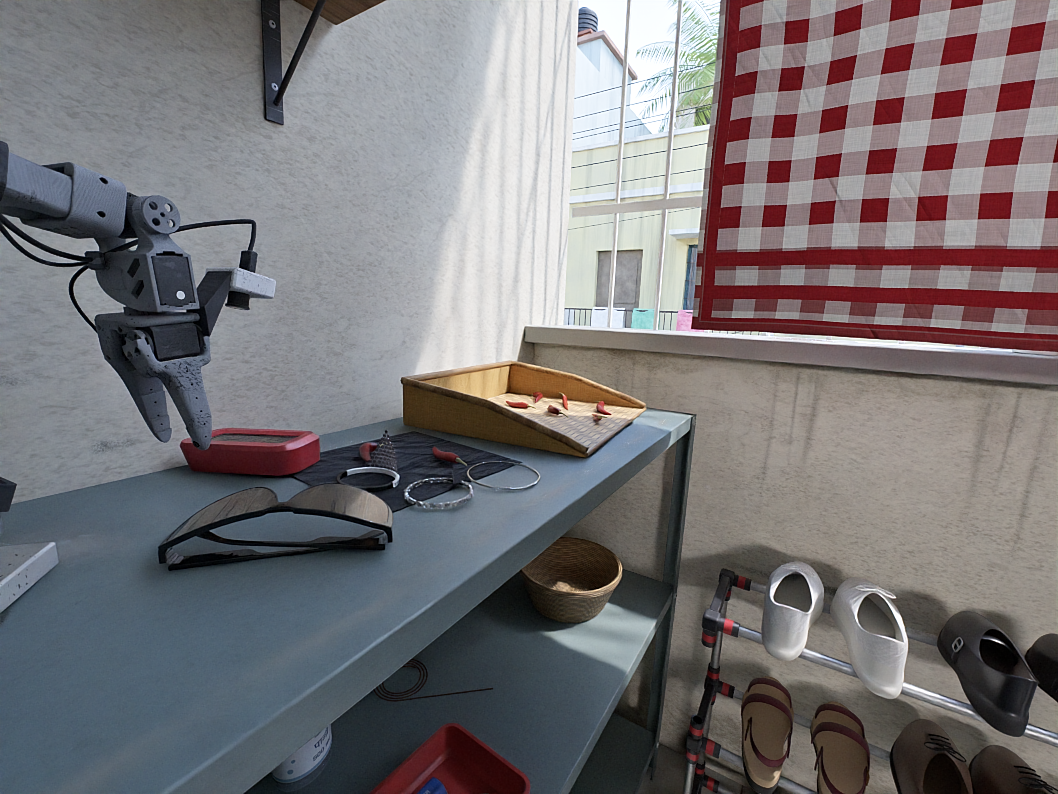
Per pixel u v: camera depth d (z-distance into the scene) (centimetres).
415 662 70.0
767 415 86.5
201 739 18.0
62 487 42.2
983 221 51.7
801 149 60.8
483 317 94.1
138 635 23.6
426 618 27.2
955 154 52.1
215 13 47.5
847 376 78.8
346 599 27.6
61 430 41.7
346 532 35.8
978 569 72.3
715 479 93.4
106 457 44.9
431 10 72.1
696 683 101.6
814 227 61.1
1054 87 46.9
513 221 98.6
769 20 59.9
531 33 95.3
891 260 56.8
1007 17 47.8
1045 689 57.9
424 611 27.0
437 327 83.0
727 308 67.3
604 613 83.9
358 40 62.2
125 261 28.9
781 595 76.9
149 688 20.3
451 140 79.8
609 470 52.9
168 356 30.7
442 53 75.4
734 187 64.5
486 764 52.8
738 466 90.6
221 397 53.5
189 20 45.7
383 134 67.8
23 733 17.6
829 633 85.6
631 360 99.6
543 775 53.3
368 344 70.6
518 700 64.0
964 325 53.8
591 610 79.9
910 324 56.7
